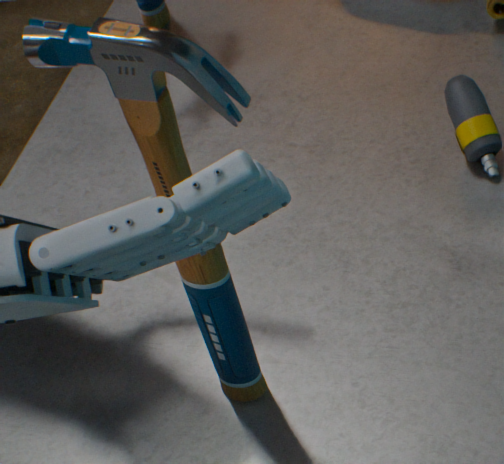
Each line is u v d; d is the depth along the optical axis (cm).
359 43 94.3
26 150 88.7
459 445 67.7
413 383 71.0
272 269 78.3
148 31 47.4
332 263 78.2
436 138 85.8
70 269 36.4
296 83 91.5
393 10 97.0
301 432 69.2
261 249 79.6
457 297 75.3
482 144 80.9
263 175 36.7
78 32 48.2
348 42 94.6
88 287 41.3
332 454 68.0
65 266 35.5
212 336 65.0
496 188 81.8
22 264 35.5
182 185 34.9
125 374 73.3
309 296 76.4
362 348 73.1
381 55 93.0
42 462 69.3
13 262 35.1
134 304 77.2
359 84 90.8
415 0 97.7
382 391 70.7
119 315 76.6
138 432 70.2
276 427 69.6
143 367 73.5
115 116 90.6
